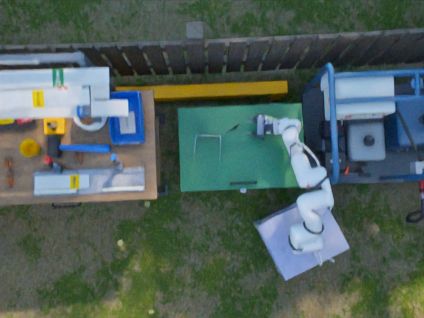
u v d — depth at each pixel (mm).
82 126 2466
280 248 2936
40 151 2539
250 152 2821
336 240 2939
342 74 2550
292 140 2582
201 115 2836
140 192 2525
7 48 2658
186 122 2833
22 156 2537
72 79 2055
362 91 2582
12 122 2544
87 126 2446
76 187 2511
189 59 2968
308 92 3255
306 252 2934
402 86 3256
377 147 2900
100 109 2248
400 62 3296
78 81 2048
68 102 2048
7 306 3274
